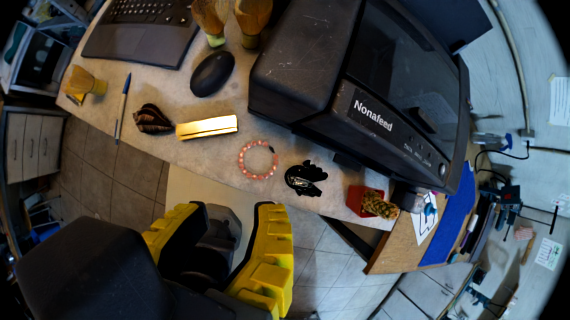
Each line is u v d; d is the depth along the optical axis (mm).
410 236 432
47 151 476
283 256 61
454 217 505
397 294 1409
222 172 288
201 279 228
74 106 191
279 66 122
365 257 475
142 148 252
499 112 313
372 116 143
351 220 354
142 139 250
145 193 912
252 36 231
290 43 122
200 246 293
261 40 274
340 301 1371
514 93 185
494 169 653
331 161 327
